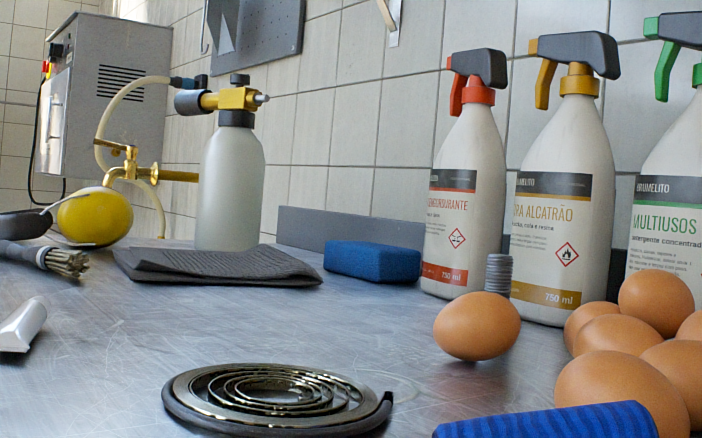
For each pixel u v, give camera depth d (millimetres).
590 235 569
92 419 270
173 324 468
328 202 1278
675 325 401
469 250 678
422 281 740
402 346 462
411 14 1090
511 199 889
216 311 531
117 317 473
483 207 678
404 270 809
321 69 1326
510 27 903
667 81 525
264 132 1526
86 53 1997
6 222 834
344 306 608
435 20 1038
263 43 1518
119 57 2051
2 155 2988
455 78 744
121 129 2072
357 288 733
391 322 549
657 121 711
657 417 247
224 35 1594
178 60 2072
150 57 2102
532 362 443
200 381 326
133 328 444
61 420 265
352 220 1036
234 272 691
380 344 463
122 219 876
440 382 376
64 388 305
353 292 701
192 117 1932
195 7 1972
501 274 488
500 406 338
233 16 1530
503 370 415
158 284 640
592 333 378
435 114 1029
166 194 2092
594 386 259
